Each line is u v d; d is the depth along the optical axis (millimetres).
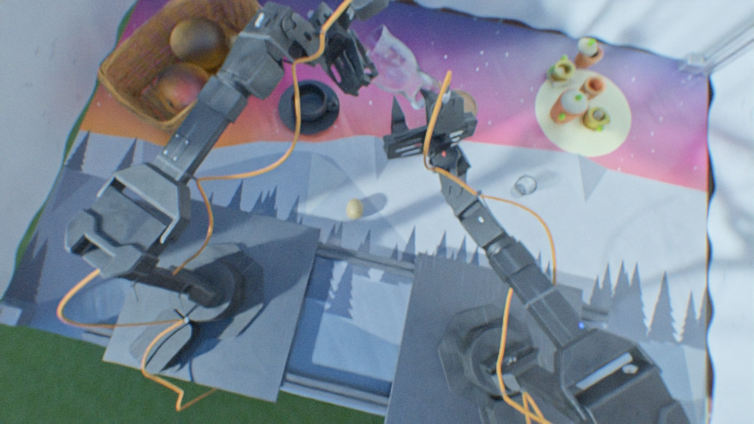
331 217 937
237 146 979
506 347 756
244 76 444
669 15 960
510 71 1046
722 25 940
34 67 842
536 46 1067
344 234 927
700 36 983
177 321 751
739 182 910
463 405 804
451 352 821
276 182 957
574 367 417
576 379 411
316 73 1035
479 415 800
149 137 982
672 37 1011
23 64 817
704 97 1035
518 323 838
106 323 868
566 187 965
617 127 1009
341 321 877
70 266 898
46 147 914
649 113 1020
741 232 863
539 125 1007
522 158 983
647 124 1012
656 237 937
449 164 556
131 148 973
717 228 918
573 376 413
